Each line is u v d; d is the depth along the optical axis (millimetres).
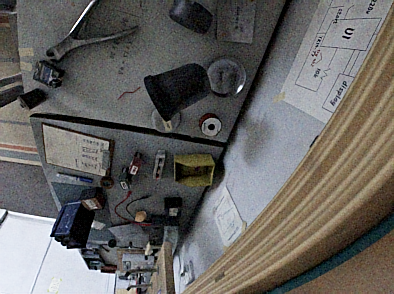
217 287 72
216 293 72
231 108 456
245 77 385
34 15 229
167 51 341
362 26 162
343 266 53
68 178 487
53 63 299
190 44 339
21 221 1697
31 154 1277
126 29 296
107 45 307
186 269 682
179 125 462
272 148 348
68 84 336
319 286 58
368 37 156
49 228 1808
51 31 259
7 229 1531
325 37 225
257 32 339
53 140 407
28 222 1733
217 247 509
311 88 259
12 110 1006
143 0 267
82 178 502
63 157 447
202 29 269
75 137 418
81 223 521
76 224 492
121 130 439
